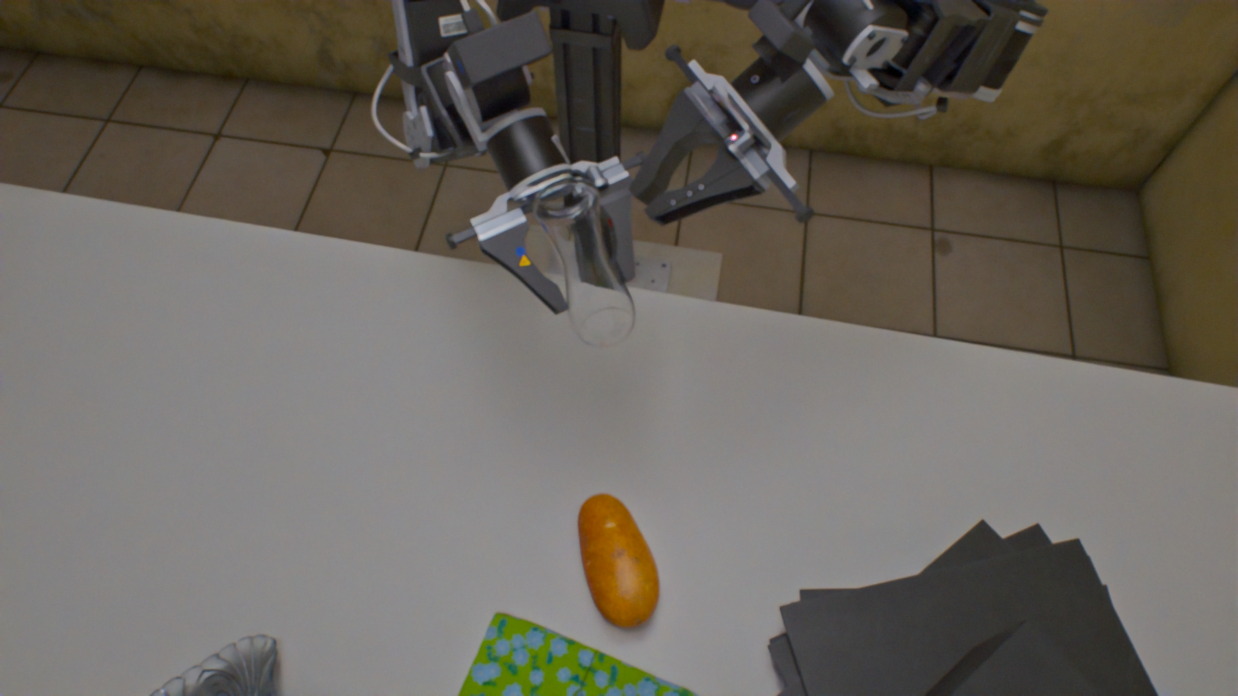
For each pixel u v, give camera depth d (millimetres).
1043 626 780
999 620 782
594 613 834
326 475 903
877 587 797
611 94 891
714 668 809
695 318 1001
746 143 605
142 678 802
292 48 2162
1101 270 1993
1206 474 908
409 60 835
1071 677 646
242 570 853
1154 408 946
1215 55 1748
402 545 866
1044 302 1948
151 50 2253
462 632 824
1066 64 1826
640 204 2084
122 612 832
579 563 858
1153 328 1915
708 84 643
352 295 1015
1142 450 921
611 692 785
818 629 778
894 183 2120
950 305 1943
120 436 924
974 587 797
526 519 880
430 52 821
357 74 2204
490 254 705
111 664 809
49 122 2209
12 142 2175
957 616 784
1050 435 929
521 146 680
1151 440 927
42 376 960
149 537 869
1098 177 2089
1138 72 1813
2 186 1095
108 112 2227
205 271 1031
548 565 857
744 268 1992
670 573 853
